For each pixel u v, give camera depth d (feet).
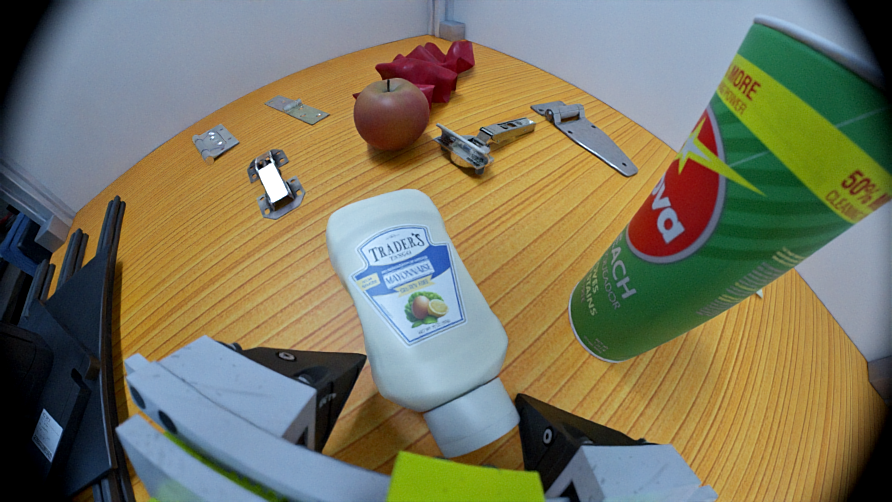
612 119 1.052
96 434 0.253
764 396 0.411
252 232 0.668
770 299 0.572
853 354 0.409
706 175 0.209
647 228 0.320
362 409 0.457
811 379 0.402
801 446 0.307
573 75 1.184
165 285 0.562
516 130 0.857
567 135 0.928
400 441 0.429
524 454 0.318
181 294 0.553
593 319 0.468
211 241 0.649
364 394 0.473
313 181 0.773
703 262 0.237
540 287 0.604
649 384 0.475
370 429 0.438
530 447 0.316
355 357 0.389
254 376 0.197
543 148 0.881
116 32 0.489
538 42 1.210
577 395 0.475
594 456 0.202
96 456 0.229
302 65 1.298
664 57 0.771
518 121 0.895
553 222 0.705
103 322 0.404
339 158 0.830
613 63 0.976
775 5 0.327
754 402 0.409
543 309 0.575
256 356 0.239
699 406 0.432
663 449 0.209
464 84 1.135
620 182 0.812
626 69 0.945
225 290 0.571
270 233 0.667
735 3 0.423
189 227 0.677
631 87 0.979
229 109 1.107
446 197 0.741
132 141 0.839
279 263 0.619
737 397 0.426
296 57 1.237
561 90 1.169
